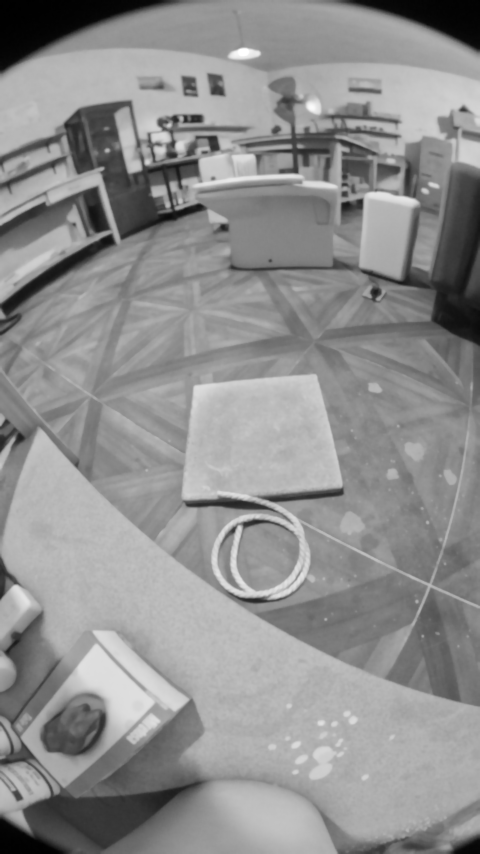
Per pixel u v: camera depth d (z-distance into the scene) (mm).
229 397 638
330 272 1057
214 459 549
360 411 609
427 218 2283
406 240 802
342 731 176
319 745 169
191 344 808
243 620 265
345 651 349
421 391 630
